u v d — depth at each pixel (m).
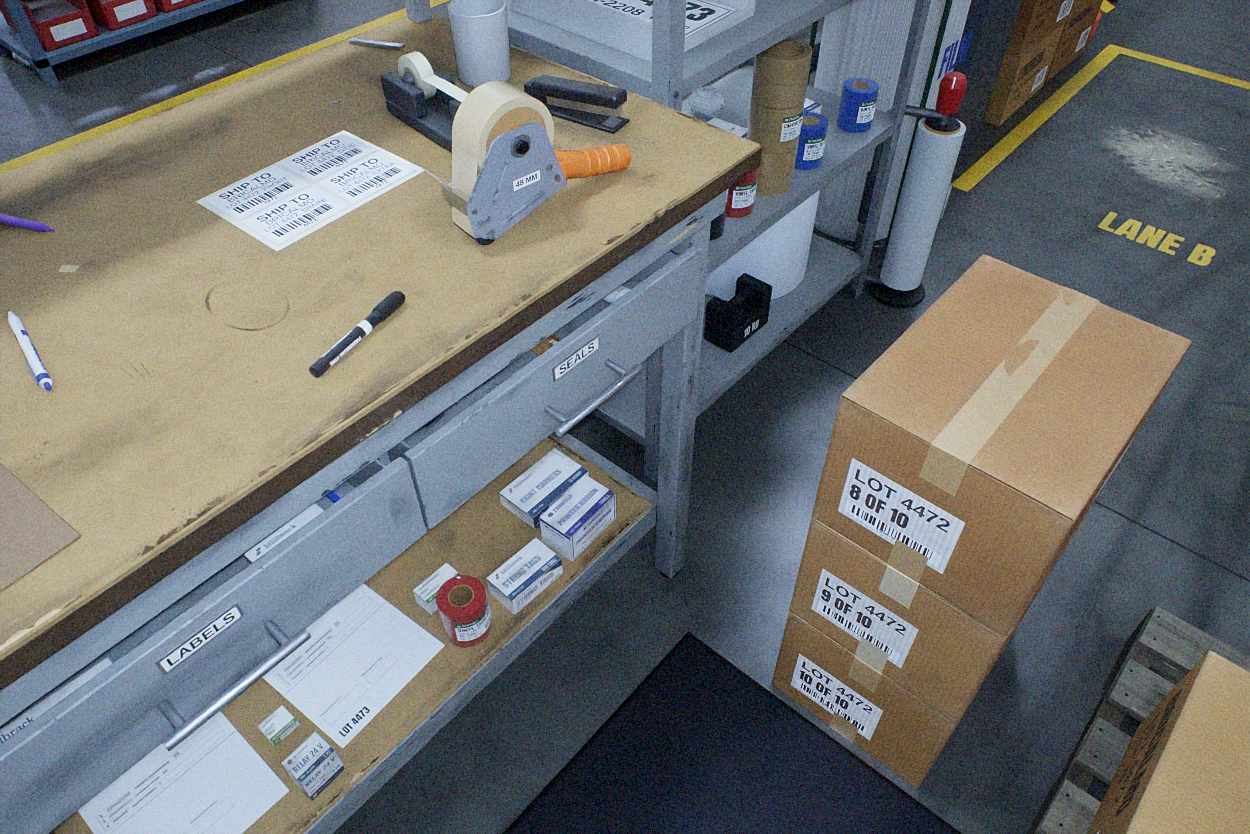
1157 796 1.136
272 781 1.301
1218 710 1.217
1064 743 1.564
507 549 1.589
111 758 0.792
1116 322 1.208
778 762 1.534
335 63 1.317
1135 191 2.812
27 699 0.720
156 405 0.818
